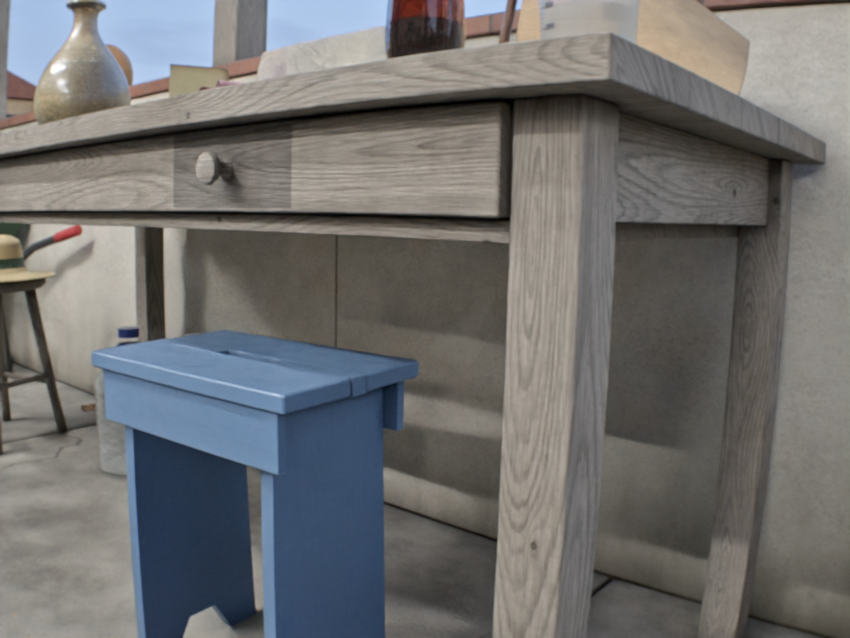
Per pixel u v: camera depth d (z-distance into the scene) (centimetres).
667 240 121.2
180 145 81.1
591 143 53.2
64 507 154.7
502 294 142.5
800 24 103.8
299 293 178.3
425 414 157.1
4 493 159.4
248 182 74.0
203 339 106.3
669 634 112.2
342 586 93.0
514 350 57.4
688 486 122.3
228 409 82.1
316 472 87.2
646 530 127.7
